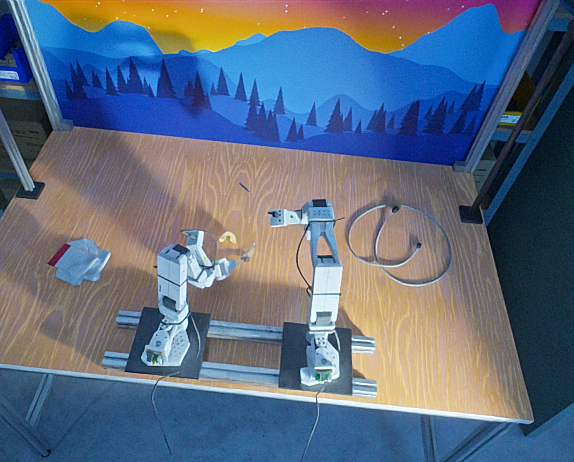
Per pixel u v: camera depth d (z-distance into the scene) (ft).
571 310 5.373
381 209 4.738
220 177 4.875
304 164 5.076
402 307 4.045
